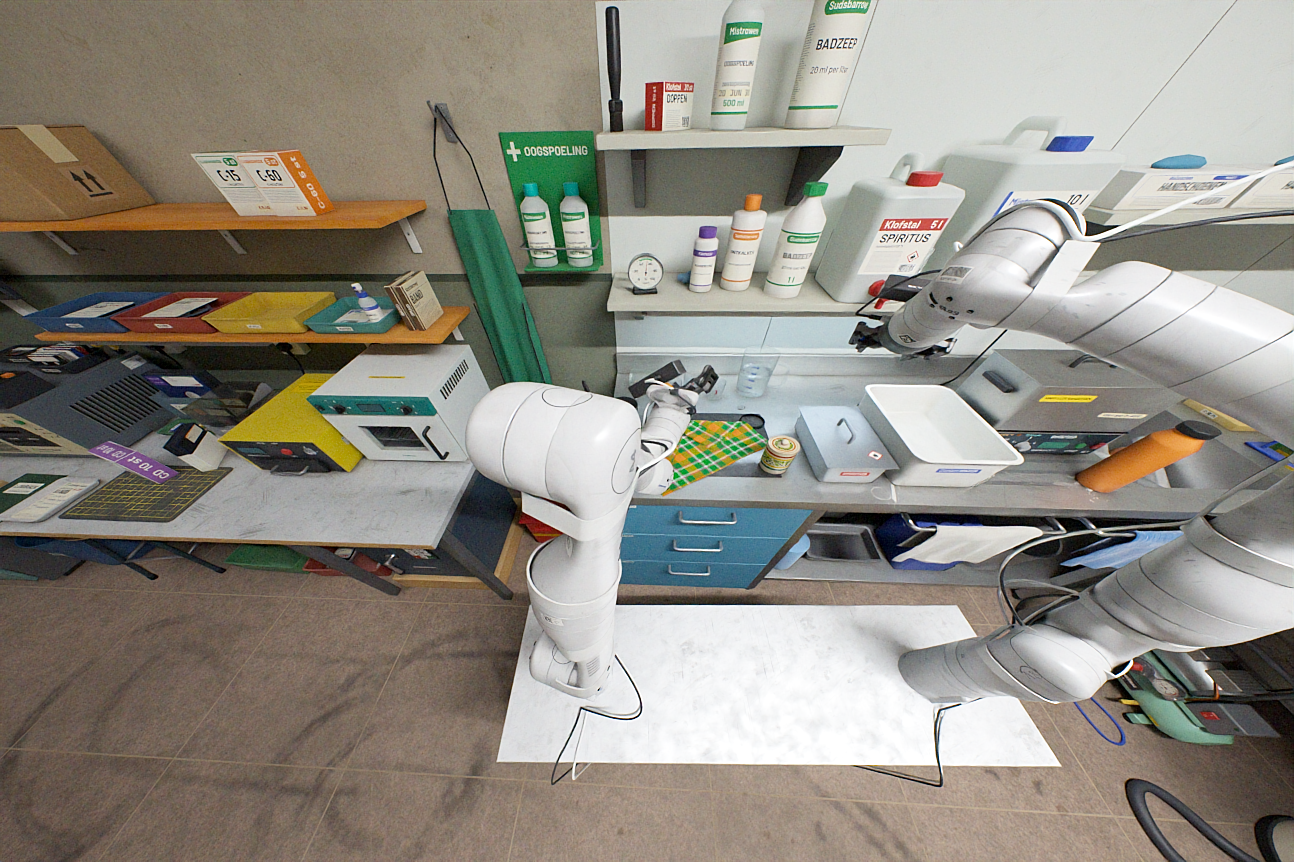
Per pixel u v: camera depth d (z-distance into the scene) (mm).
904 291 508
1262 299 986
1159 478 1038
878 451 852
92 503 1058
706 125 744
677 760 615
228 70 710
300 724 1234
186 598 1566
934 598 1512
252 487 1098
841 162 784
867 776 1115
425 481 1104
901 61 661
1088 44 635
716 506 884
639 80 695
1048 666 451
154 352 1315
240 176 711
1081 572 1273
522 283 1041
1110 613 399
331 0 633
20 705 1288
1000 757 610
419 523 991
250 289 1093
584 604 310
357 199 884
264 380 1409
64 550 1511
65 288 1117
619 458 213
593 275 1013
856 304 814
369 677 1334
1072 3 600
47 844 1039
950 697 623
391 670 1350
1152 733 1179
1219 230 857
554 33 653
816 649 736
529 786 1111
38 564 1570
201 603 1549
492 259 964
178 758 1174
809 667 713
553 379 1340
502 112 743
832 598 1519
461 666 1355
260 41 676
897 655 726
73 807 1094
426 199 877
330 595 1565
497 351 1218
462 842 1028
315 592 1576
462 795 1099
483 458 219
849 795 1085
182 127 785
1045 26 621
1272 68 649
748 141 612
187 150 818
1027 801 1069
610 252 960
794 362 1206
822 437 892
